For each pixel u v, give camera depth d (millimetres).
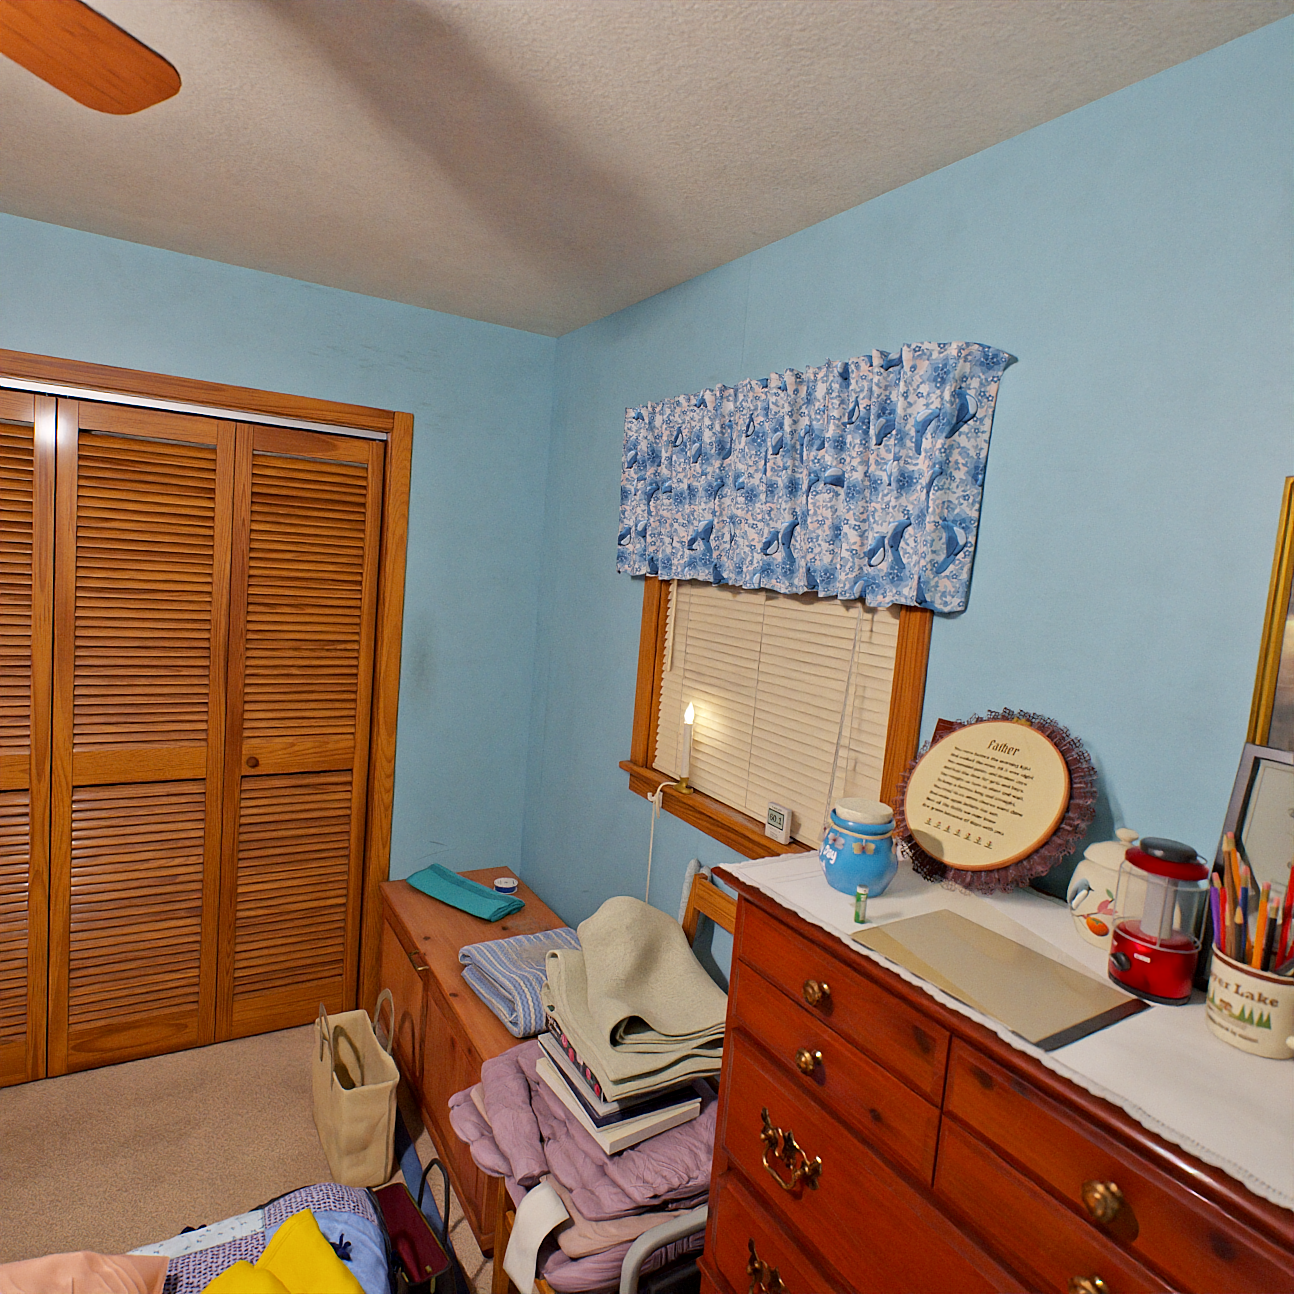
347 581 2722
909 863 1333
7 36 805
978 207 1426
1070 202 1282
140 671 2442
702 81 1285
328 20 1208
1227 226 1092
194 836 2568
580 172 1628
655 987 1766
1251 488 1062
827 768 1740
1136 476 1187
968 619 1425
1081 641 1251
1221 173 1100
